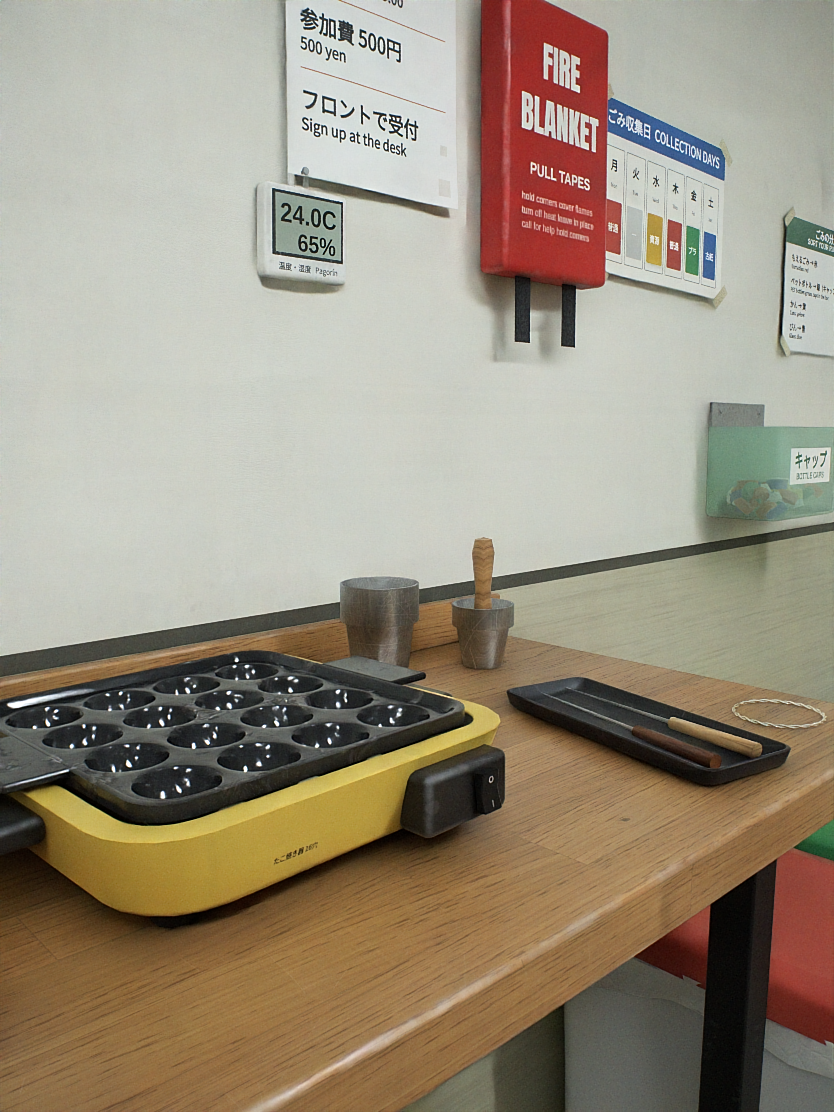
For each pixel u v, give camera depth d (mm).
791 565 1585
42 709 556
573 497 1149
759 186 1395
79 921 423
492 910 434
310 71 816
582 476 1158
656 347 1243
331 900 444
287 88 802
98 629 742
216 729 526
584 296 1127
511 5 925
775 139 1417
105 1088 313
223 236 785
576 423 1139
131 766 489
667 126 1199
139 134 725
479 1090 1135
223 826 392
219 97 769
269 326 825
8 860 483
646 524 1266
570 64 996
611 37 1118
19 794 434
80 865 408
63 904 438
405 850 497
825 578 1688
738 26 1316
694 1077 974
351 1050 334
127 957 394
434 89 918
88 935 411
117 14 703
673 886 476
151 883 388
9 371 675
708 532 1382
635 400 1221
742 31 1325
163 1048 334
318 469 877
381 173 881
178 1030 345
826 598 1699
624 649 1258
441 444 985
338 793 439
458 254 976
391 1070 345
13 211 666
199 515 795
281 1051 333
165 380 762
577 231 1029
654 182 1190
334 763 462
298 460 861
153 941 407
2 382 673
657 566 1295
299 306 845
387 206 904
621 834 516
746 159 1362
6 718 534
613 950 442
